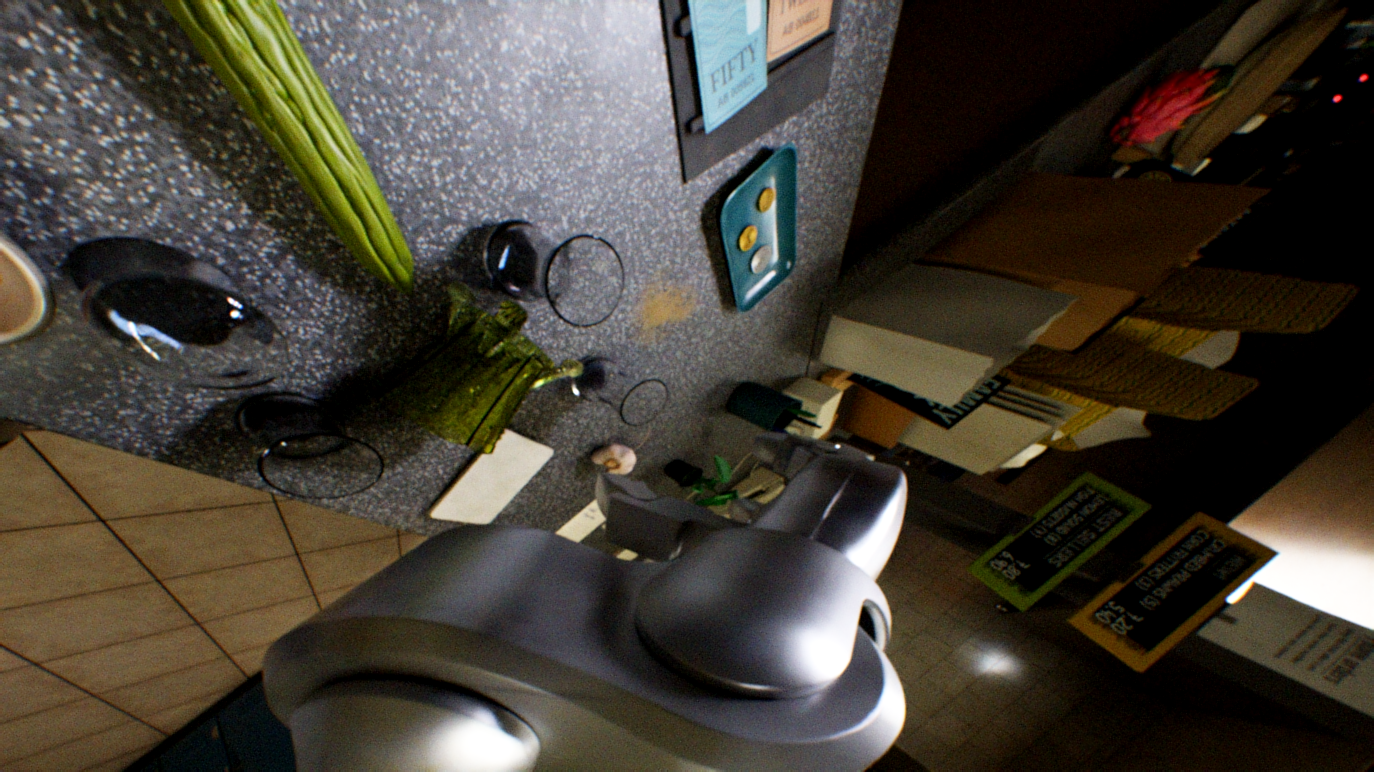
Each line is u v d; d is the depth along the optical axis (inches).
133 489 34.97
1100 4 28.28
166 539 39.79
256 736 55.75
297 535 48.49
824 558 3.23
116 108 5.99
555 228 10.99
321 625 2.01
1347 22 38.27
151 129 6.29
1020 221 24.09
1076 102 23.14
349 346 10.19
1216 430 98.44
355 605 2.11
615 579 2.97
